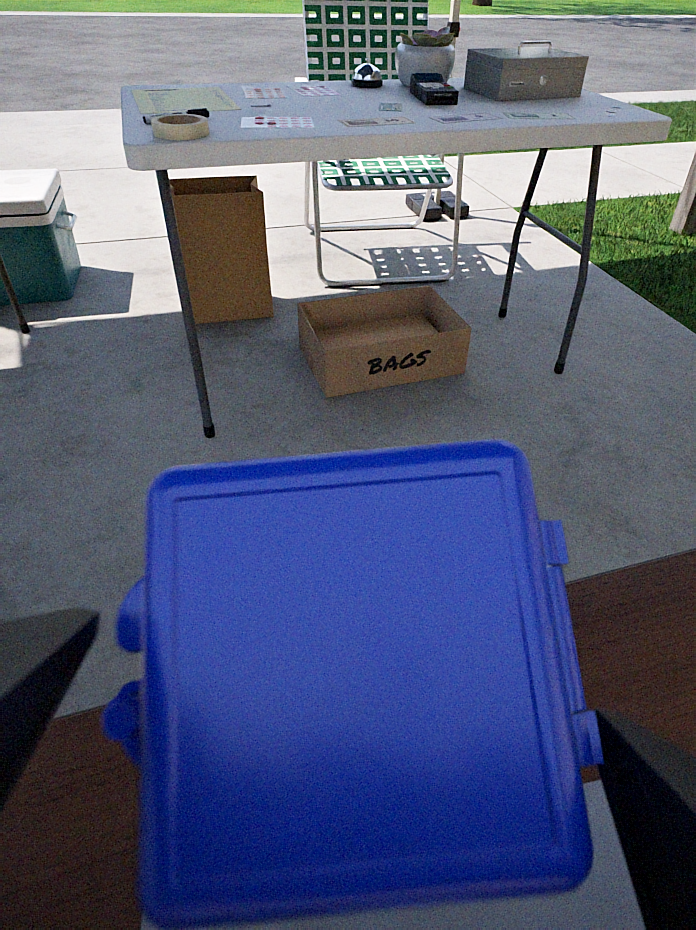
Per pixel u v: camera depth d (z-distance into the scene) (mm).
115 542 1347
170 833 85
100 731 291
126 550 1330
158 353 1965
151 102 1391
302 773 87
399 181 3472
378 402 1788
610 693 313
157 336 2048
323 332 1969
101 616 1200
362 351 1738
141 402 1755
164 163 1141
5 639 86
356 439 1651
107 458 1563
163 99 1421
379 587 95
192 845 85
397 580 95
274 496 99
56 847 254
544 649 92
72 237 2355
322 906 83
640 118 1408
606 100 1568
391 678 91
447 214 3023
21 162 3545
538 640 92
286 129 1235
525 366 1965
